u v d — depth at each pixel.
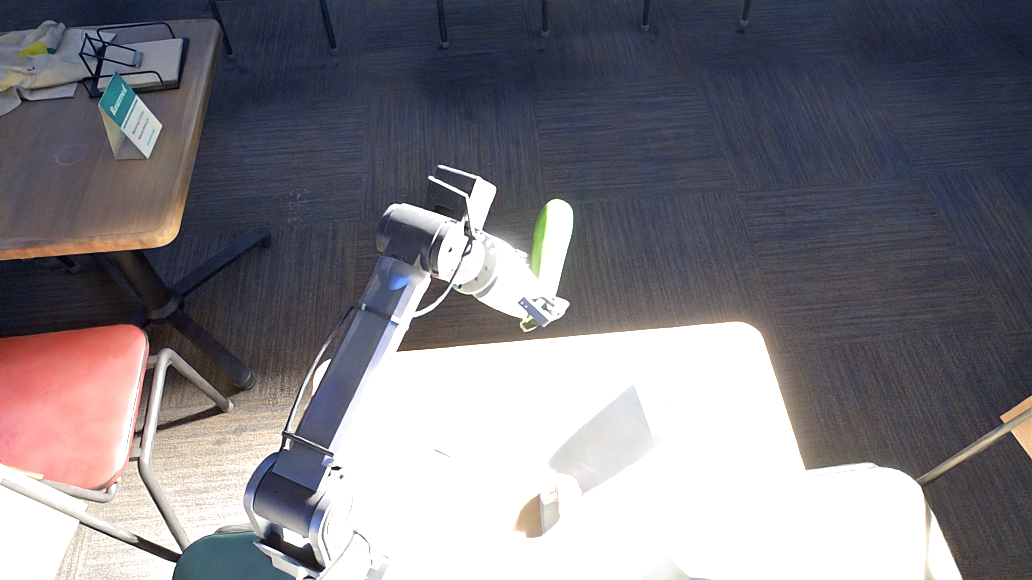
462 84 2.858
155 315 2.163
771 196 2.510
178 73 1.735
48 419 1.541
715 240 2.404
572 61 2.929
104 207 1.511
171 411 2.078
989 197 2.496
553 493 1.116
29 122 1.658
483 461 1.190
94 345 1.654
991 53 2.926
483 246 0.894
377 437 1.215
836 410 2.055
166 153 1.597
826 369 2.129
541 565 1.096
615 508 1.142
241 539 1.412
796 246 2.386
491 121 2.737
